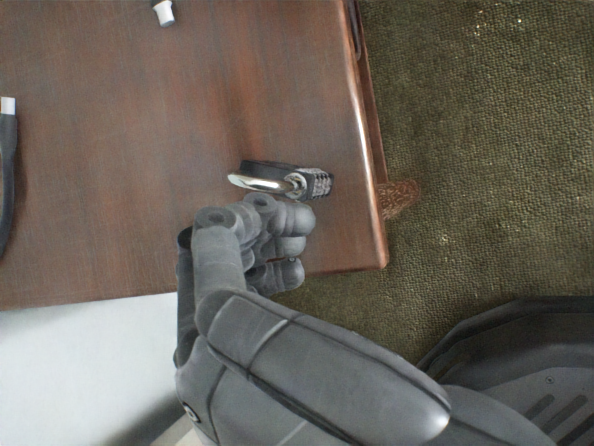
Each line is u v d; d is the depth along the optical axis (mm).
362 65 665
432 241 771
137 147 324
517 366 513
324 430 113
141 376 719
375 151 672
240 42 290
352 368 109
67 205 350
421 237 777
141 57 315
